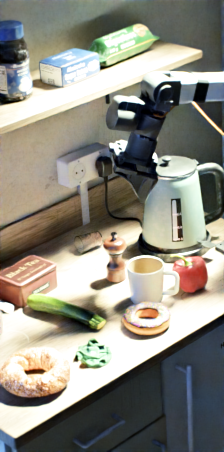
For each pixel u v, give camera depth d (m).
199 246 2.672
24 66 2.382
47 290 2.548
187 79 2.339
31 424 2.114
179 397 2.497
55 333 2.398
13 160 2.634
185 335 2.365
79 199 2.817
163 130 2.982
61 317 2.455
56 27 2.602
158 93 2.314
